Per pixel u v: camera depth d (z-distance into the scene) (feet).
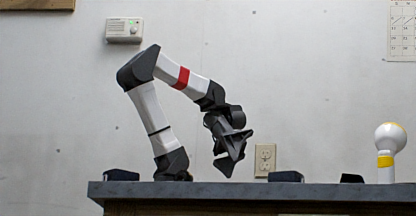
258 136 8.122
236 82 8.333
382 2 8.443
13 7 8.808
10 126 8.441
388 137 6.825
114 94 8.434
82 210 8.072
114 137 8.282
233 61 8.411
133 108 8.362
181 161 6.944
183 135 8.210
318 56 8.328
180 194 5.898
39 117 8.440
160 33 8.602
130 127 8.299
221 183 5.891
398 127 6.893
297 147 8.042
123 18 8.569
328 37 8.383
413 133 7.963
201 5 8.656
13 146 8.367
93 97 8.448
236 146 7.080
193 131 8.212
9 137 8.403
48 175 8.227
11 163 8.310
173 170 6.872
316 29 8.426
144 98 6.915
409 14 8.360
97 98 8.440
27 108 8.486
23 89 8.560
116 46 8.608
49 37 8.723
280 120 8.151
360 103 8.119
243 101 8.258
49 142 8.340
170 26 8.616
